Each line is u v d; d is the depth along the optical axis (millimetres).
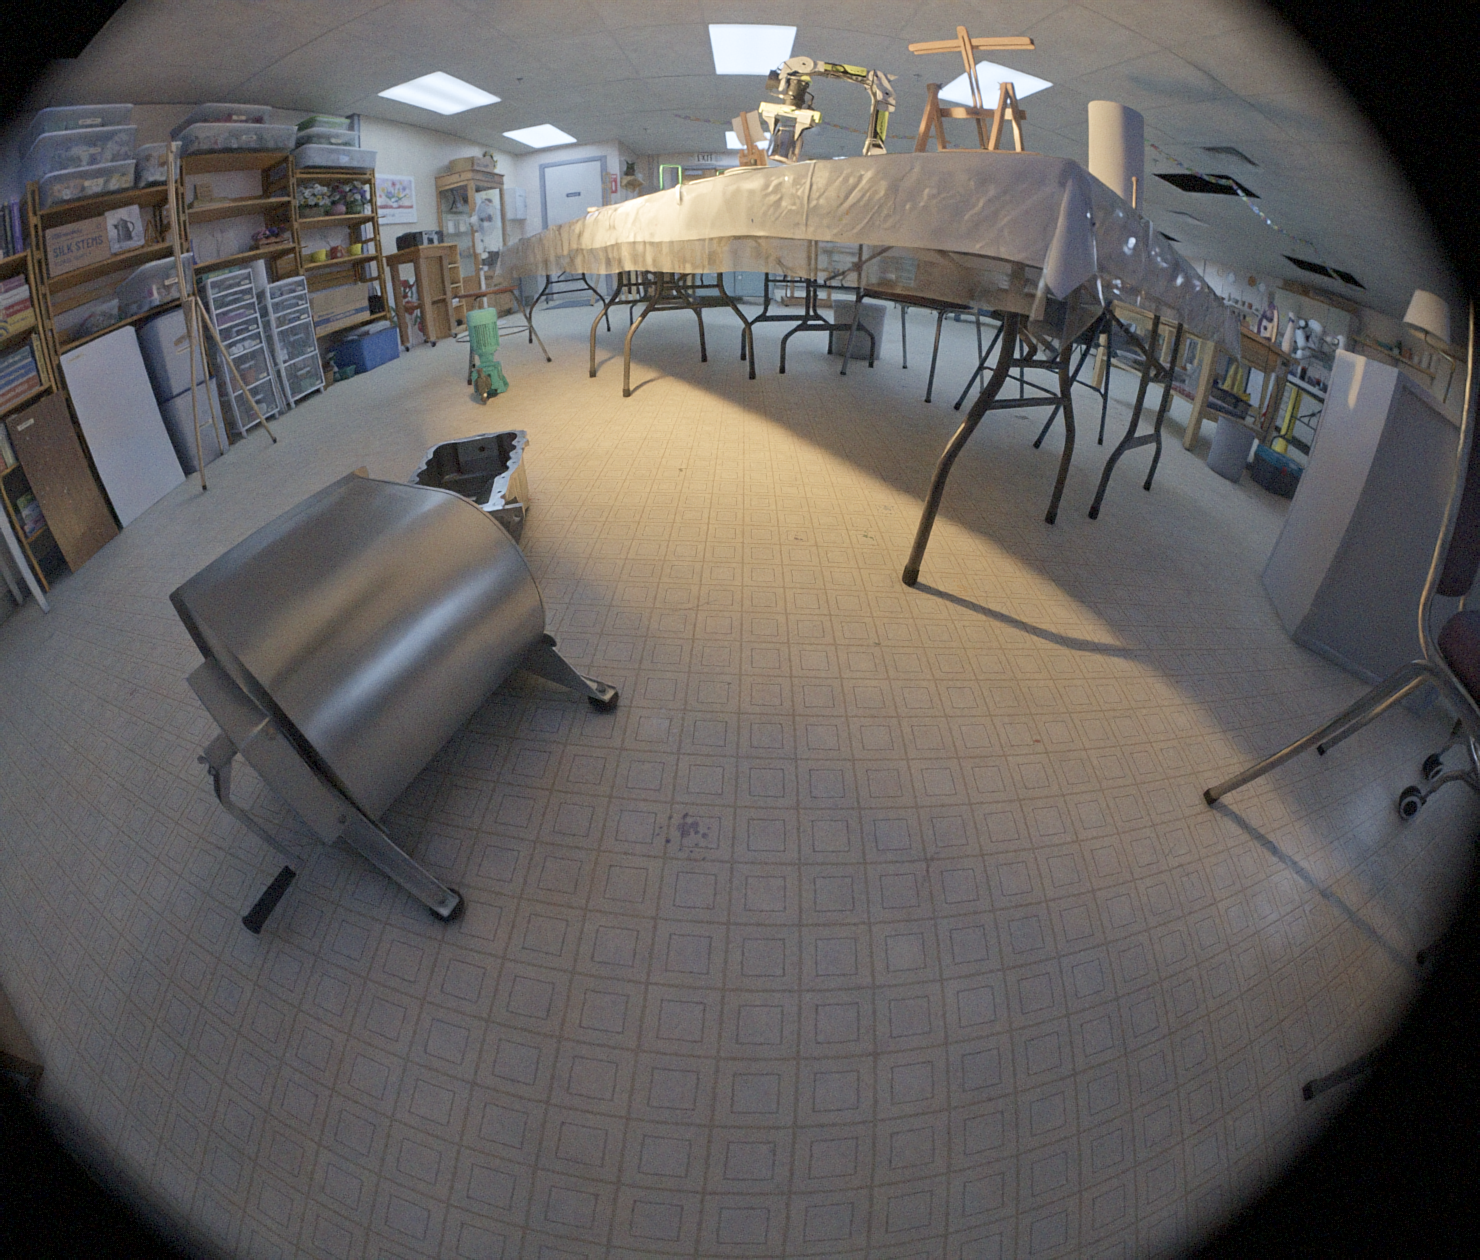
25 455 807
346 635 412
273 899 400
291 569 454
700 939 452
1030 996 350
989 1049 315
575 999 397
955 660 760
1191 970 297
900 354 2832
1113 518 1166
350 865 490
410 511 540
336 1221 138
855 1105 296
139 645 791
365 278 3222
